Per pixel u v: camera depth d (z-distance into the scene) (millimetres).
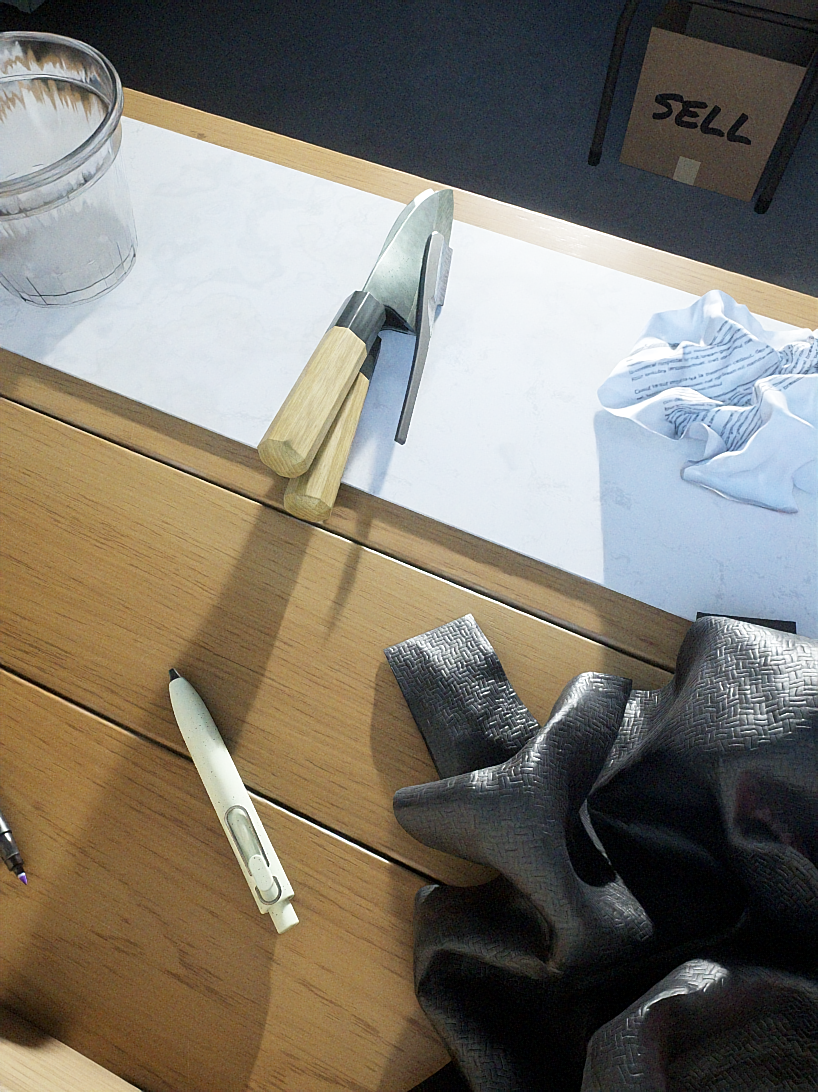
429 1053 368
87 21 2174
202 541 488
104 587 475
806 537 479
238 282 578
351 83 2038
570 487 497
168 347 552
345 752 429
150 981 382
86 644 459
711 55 1606
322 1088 362
